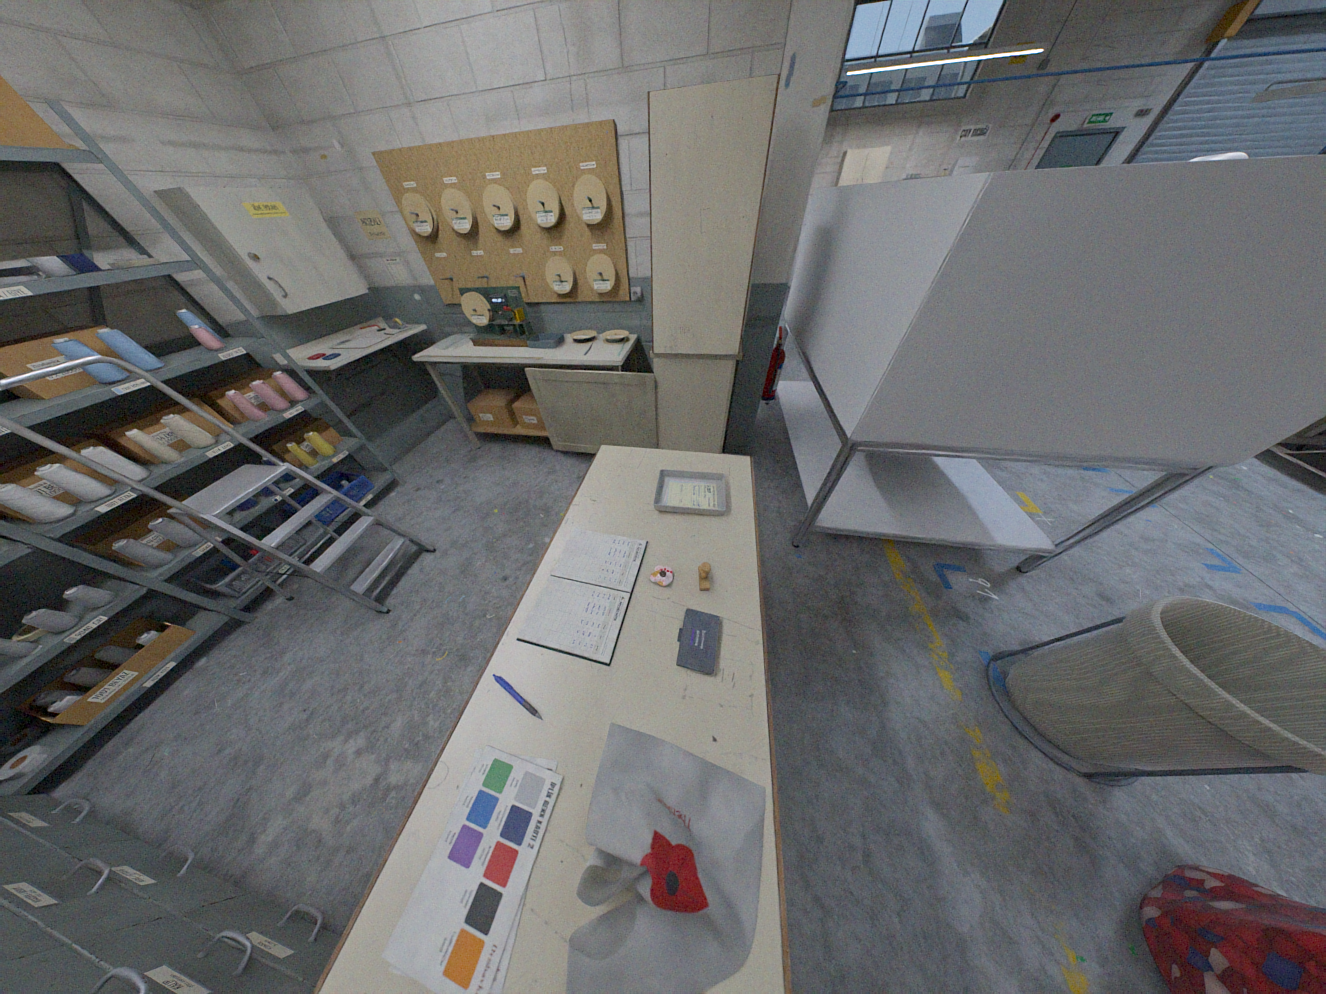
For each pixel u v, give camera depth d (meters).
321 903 0.946
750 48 1.233
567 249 1.856
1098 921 0.839
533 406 2.366
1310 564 1.538
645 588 0.675
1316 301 0.694
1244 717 0.692
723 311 1.497
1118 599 1.471
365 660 1.469
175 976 0.623
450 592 1.709
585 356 1.901
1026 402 0.977
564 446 2.407
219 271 1.602
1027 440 1.066
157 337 1.443
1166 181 0.617
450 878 0.392
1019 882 0.897
